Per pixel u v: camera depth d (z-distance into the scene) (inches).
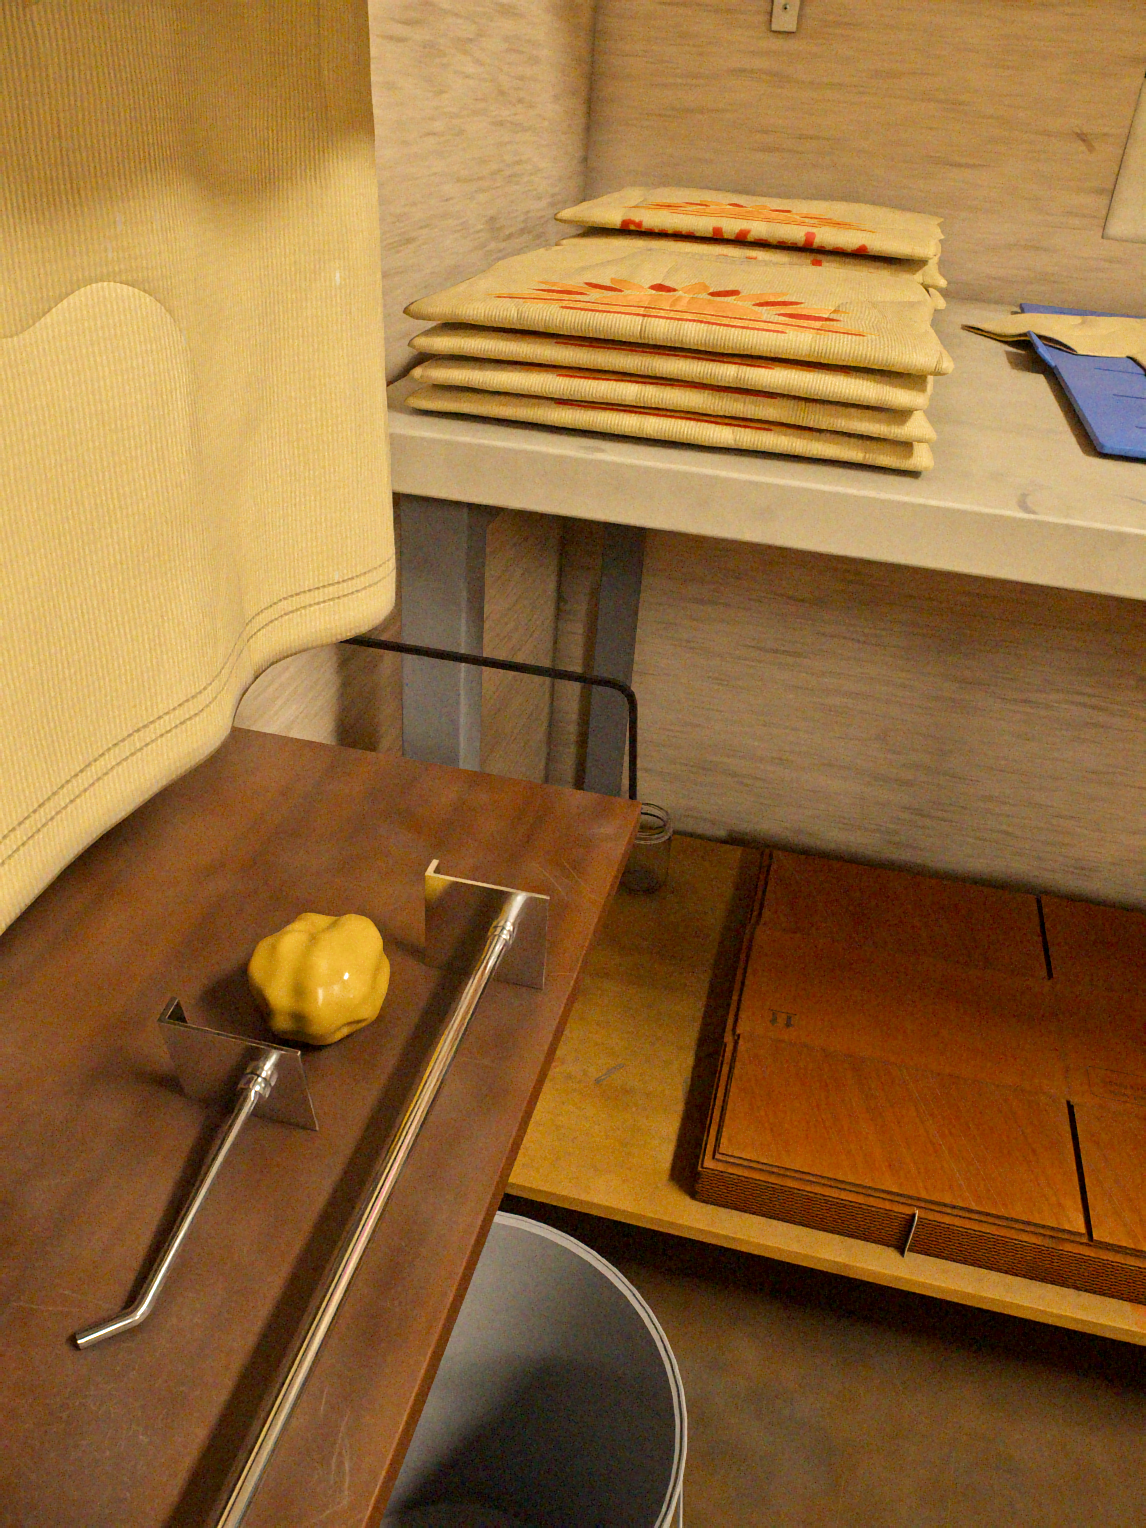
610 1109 46.03
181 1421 13.35
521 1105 17.87
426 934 20.14
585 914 22.04
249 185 13.60
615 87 49.92
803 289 29.97
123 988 19.50
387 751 39.85
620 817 24.99
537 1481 38.28
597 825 24.67
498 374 26.50
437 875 19.47
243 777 25.41
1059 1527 40.70
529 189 44.11
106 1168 16.34
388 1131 17.26
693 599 60.28
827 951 51.78
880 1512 40.87
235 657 15.21
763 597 59.33
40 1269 14.90
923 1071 45.68
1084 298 49.46
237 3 12.60
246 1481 11.87
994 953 52.28
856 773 62.77
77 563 11.59
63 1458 12.89
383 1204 14.93
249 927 21.08
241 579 15.22
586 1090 46.81
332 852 23.23
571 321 25.56
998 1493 41.65
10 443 10.30
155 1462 12.93
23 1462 12.81
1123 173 46.88
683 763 65.03
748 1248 41.41
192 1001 19.35
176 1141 16.84
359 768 26.04
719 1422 43.40
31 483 10.69
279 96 13.63
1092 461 28.08
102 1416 13.33
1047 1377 45.68
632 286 28.79
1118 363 37.52
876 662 59.52
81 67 10.15
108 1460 12.91
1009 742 59.84
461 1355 36.32
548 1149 44.11
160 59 11.16
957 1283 40.10
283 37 13.42
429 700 31.57
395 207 32.39
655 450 26.28
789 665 60.74
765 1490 41.32
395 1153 15.56
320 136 14.40
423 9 31.75
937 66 46.75
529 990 20.12
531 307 25.93
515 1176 42.93
